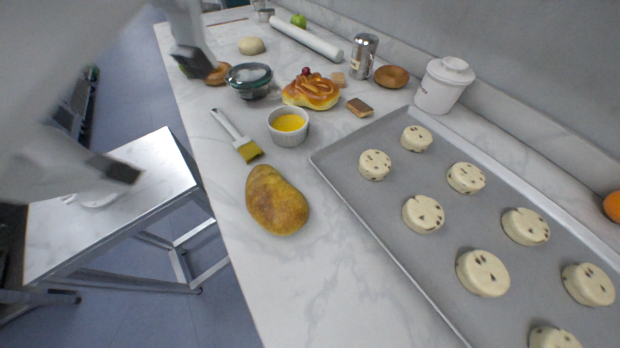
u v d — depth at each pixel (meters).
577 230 0.285
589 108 0.313
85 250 0.396
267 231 0.285
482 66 0.438
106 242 0.422
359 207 0.321
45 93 0.052
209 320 0.930
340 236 0.295
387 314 0.236
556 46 0.318
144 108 1.943
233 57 0.649
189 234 1.047
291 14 0.932
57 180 0.066
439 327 0.227
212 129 0.435
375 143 0.407
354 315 0.236
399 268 0.267
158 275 1.045
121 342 0.865
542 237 0.260
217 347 0.869
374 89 0.531
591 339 0.206
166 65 0.624
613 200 0.287
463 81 0.386
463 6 0.413
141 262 1.083
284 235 0.280
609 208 0.292
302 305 0.243
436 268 0.265
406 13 0.530
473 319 0.229
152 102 2.003
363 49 0.487
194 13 0.091
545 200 0.311
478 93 0.450
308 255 0.279
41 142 0.315
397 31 0.579
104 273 0.512
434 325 0.228
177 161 0.532
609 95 0.283
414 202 0.296
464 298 0.243
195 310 0.954
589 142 0.322
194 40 0.099
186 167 0.520
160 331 0.898
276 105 0.486
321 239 0.292
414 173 0.361
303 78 0.484
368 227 0.282
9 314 0.732
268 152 0.394
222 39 0.745
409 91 0.527
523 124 0.399
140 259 1.093
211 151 0.396
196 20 0.094
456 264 0.265
